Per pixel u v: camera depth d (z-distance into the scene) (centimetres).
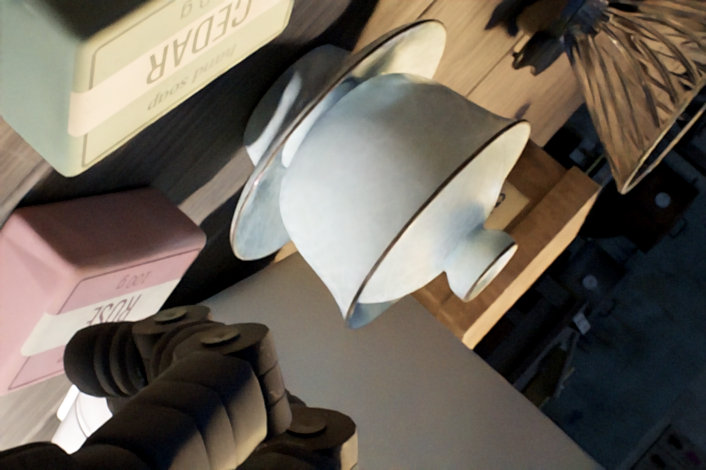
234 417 13.5
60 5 25.6
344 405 49.7
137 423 12.5
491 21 61.1
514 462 52.7
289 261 55.8
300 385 49.2
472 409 54.0
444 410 52.9
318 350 51.5
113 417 12.7
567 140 549.6
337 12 43.8
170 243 38.5
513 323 442.1
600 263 530.2
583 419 564.9
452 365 55.7
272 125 43.1
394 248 41.1
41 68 26.8
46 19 25.6
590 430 563.6
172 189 43.3
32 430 49.7
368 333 54.2
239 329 14.9
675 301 571.1
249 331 14.7
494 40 64.3
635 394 564.8
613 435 562.2
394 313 56.4
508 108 79.4
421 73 47.8
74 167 29.0
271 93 43.3
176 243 38.8
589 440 562.8
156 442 12.2
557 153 576.2
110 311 37.9
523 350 342.2
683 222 577.8
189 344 14.7
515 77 74.5
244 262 56.8
